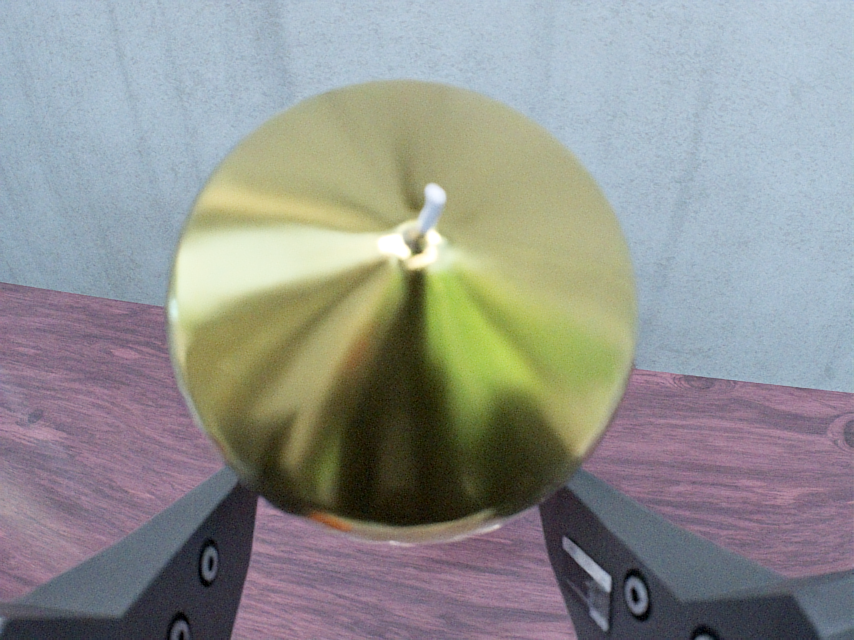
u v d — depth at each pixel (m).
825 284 0.803
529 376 0.073
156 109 0.801
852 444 0.403
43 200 0.962
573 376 0.076
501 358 0.070
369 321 0.067
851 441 0.405
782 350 0.906
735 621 0.058
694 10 0.594
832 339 0.869
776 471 0.392
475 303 0.068
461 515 0.074
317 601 0.336
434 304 0.066
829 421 0.420
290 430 0.071
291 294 0.069
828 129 0.647
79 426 0.419
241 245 0.073
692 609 0.067
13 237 1.046
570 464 0.078
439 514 0.073
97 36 0.726
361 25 0.680
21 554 0.339
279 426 0.071
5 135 0.870
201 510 0.093
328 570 0.351
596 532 0.093
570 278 0.076
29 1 0.692
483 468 0.073
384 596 0.340
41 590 0.066
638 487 0.390
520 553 0.360
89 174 0.904
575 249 0.078
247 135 0.083
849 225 0.729
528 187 0.078
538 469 0.075
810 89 0.620
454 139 0.078
